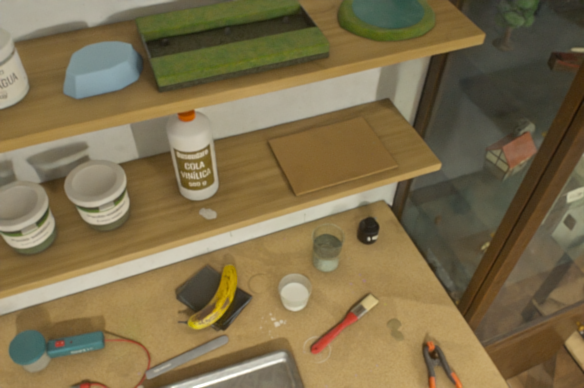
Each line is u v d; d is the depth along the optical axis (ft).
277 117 3.455
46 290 3.799
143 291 3.959
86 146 3.037
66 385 3.465
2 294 2.606
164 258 4.065
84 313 3.821
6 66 2.023
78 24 2.512
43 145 2.919
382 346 3.738
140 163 3.211
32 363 3.398
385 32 2.529
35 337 3.479
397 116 3.591
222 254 4.203
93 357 3.605
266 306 3.912
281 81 2.324
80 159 3.086
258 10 2.538
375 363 3.653
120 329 3.750
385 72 3.549
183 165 2.814
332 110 3.610
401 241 4.354
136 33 2.510
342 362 3.649
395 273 4.145
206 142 2.750
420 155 3.347
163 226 2.902
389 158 3.292
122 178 2.738
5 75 2.036
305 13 2.575
